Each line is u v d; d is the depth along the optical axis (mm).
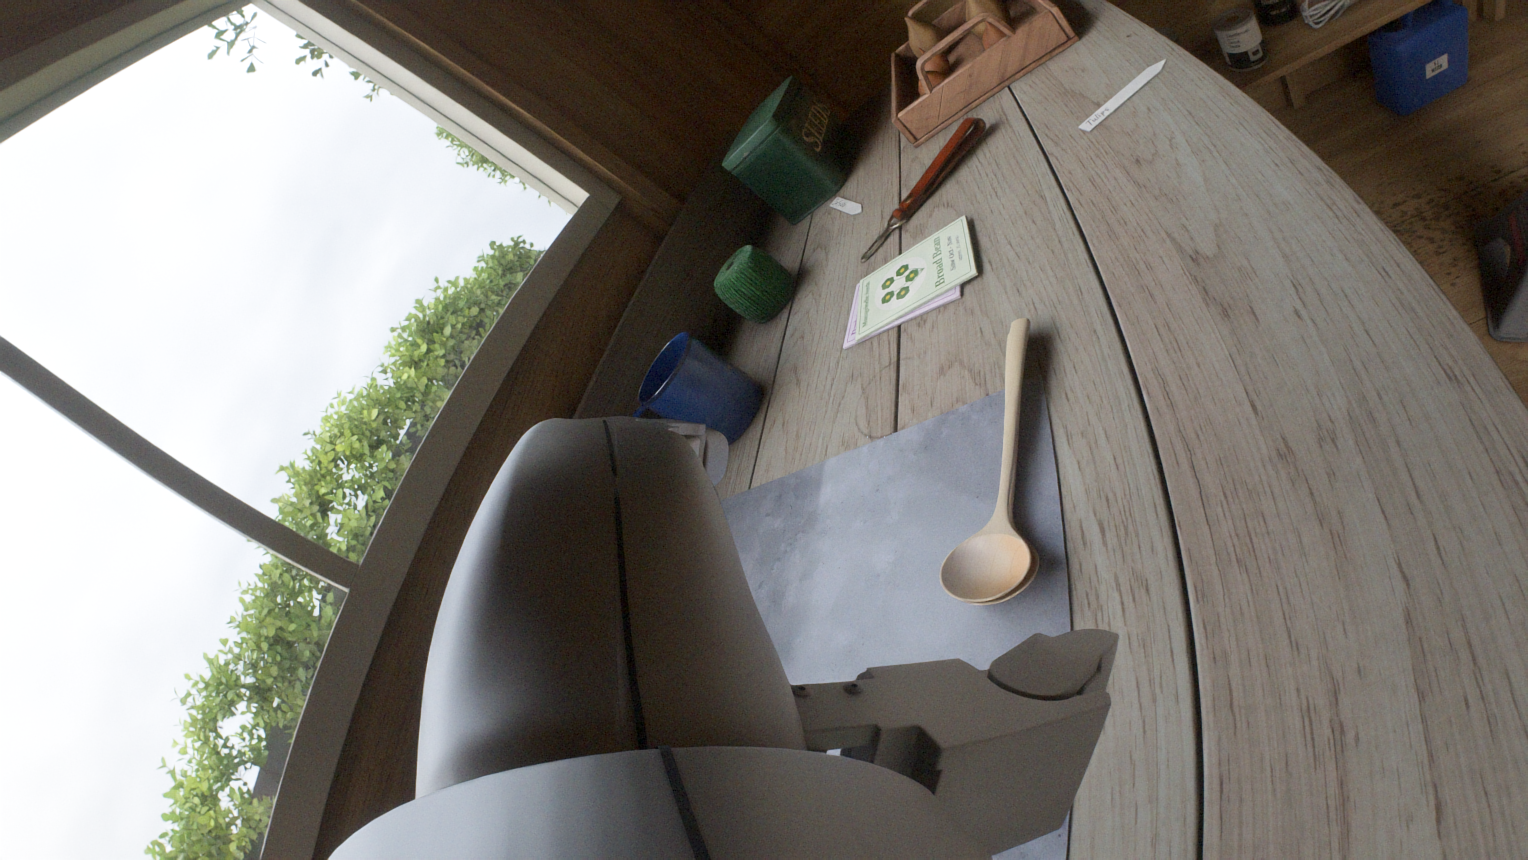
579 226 616
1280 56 674
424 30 494
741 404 485
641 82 838
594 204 643
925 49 594
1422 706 74
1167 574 167
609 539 52
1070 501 217
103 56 219
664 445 82
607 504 57
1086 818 141
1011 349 267
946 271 367
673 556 54
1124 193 270
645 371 571
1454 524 85
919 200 452
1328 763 90
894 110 522
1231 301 189
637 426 94
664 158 809
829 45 1207
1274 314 169
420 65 503
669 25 978
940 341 344
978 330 320
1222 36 720
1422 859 54
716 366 474
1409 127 609
